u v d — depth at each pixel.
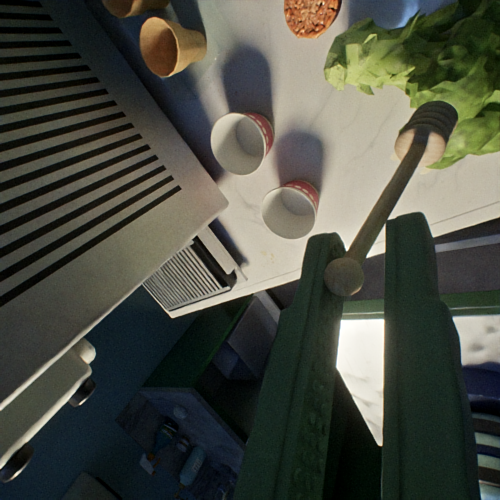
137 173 0.347
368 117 0.330
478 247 1.159
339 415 1.809
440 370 0.060
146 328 1.648
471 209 0.332
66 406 1.287
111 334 1.511
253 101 0.380
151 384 1.465
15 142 0.266
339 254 0.110
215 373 1.836
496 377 0.408
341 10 0.291
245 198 0.471
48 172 0.277
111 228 0.302
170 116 0.452
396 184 0.111
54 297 0.248
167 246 0.343
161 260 0.332
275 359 0.086
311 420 0.073
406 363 0.064
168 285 0.613
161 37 0.339
